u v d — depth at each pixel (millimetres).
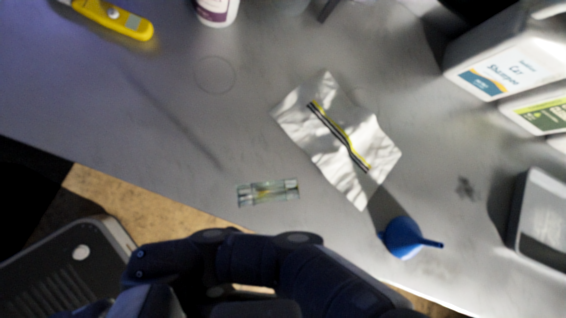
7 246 1080
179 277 116
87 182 1186
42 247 905
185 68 482
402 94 623
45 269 901
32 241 1107
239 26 521
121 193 1220
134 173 439
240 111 504
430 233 605
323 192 536
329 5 518
